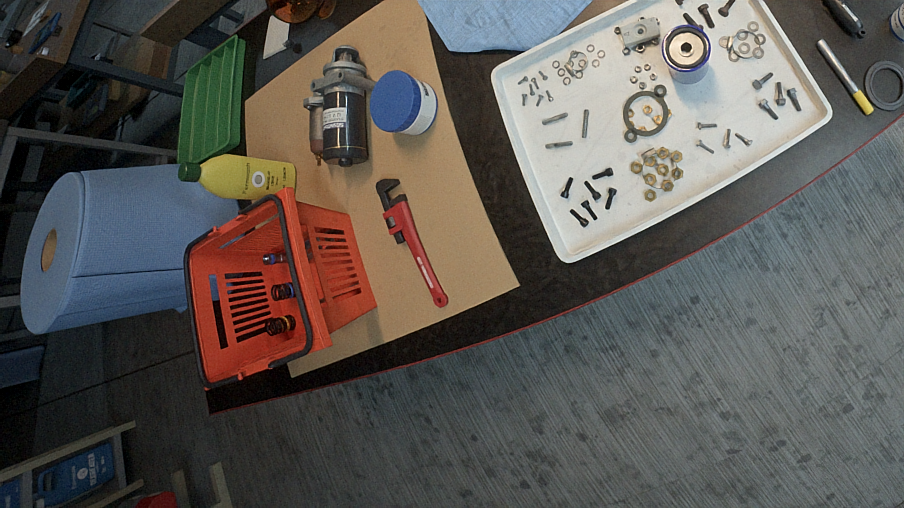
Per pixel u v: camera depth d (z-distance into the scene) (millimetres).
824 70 606
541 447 739
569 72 571
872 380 908
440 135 517
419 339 365
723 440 809
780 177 530
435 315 387
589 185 501
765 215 1188
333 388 671
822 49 609
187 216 265
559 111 553
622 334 978
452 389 793
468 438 708
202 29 514
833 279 1088
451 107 543
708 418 849
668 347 968
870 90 587
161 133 805
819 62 612
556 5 633
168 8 398
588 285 445
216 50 490
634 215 493
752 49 613
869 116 574
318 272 301
